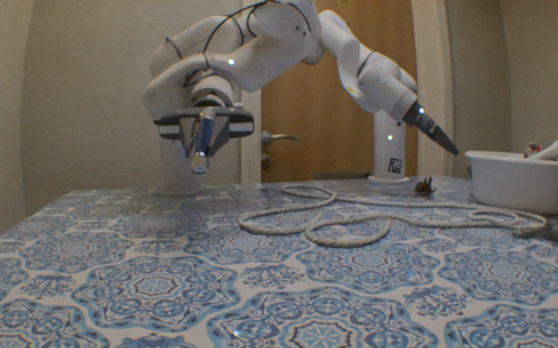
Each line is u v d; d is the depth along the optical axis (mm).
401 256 337
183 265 318
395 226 456
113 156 995
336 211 560
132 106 995
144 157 1026
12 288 213
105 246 357
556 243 309
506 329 168
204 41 605
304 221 496
